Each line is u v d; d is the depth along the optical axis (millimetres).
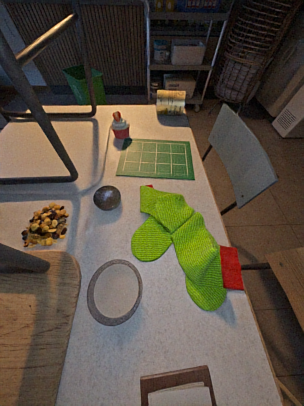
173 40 1548
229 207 551
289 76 1555
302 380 693
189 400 186
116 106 606
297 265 329
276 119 1759
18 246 298
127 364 212
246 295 261
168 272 278
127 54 1818
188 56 1499
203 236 303
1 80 1994
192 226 312
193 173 410
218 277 268
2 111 500
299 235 1078
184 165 426
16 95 2145
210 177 1365
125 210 347
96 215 338
